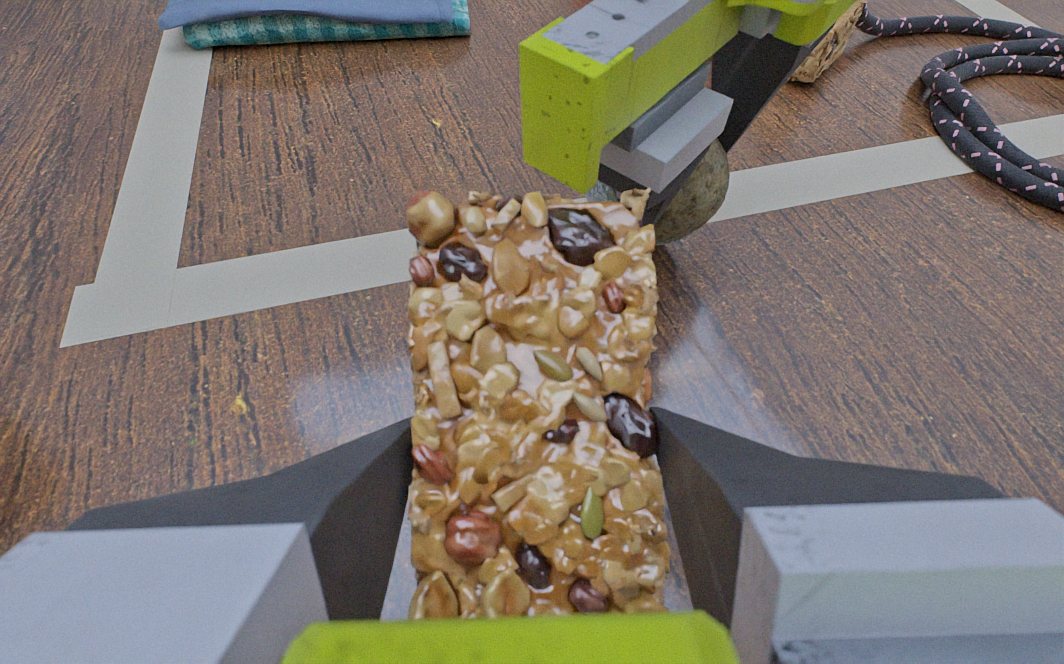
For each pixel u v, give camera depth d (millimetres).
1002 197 301
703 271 262
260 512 76
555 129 127
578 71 110
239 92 339
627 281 118
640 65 124
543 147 134
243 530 69
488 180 297
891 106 352
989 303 255
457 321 116
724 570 77
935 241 279
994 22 404
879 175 309
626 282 118
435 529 111
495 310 115
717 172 214
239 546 66
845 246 275
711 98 158
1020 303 256
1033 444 213
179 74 348
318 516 74
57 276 248
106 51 363
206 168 295
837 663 58
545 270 117
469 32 384
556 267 116
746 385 225
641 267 119
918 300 255
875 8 437
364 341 232
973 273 266
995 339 243
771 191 298
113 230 265
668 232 230
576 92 114
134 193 281
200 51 366
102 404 211
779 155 318
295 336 232
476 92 347
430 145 313
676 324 242
